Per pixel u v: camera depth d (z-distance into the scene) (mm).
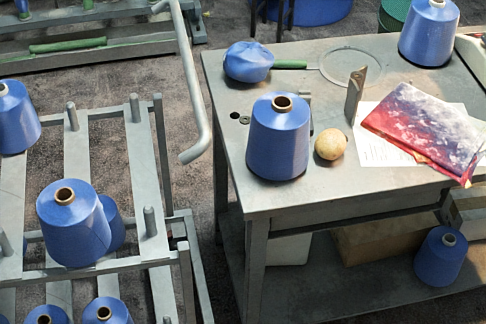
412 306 1922
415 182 1241
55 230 1152
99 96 2615
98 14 2654
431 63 1490
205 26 2990
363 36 1598
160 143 1713
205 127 1071
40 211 1162
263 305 1721
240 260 1827
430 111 1377
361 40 1585
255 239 1303
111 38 2849
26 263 2014
